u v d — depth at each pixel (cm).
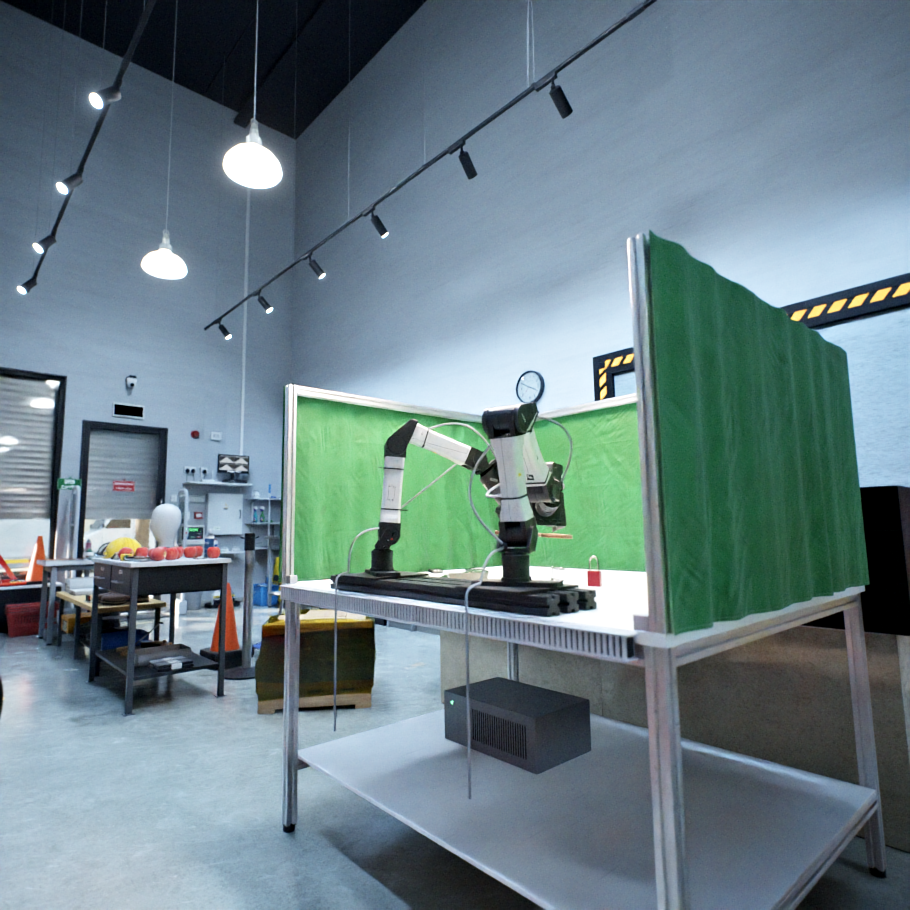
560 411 253.2
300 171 897.8
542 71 535.0
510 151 558.9
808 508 141.3
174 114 793.1
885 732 175.1
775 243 373.6
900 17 331.7
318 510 210.5
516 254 543.6
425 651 458.5
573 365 485.9
